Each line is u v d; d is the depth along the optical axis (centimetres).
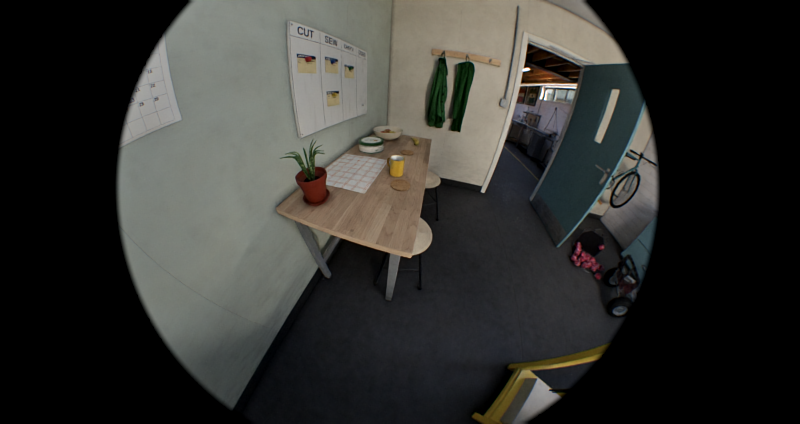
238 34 23.8
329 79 71.4
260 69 36.5
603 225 134.6
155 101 11.4
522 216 164.5
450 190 207.9
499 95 136.8
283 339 62.1
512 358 51.3
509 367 45.5
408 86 163.8
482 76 132.5
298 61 48.8
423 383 49.2
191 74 17.4
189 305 20.6
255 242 50.1
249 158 43.6
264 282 54.3
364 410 36.4
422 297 95.2
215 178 32.5
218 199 34.2
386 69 149.8
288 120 56.8
